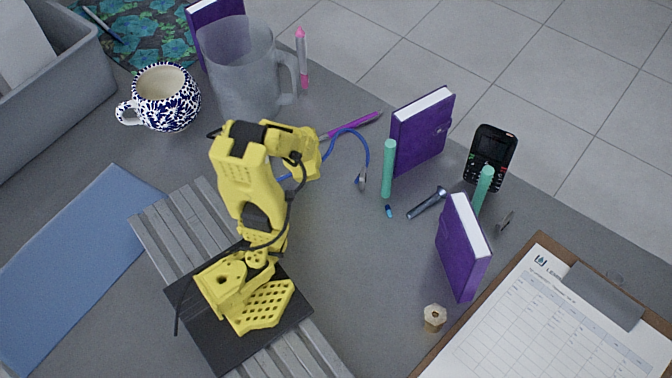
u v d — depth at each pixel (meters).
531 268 0.769
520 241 0.797
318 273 0.777
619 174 1.881
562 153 1.932
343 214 0.827
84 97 0.911
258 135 0.535
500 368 0.697
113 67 0.999
